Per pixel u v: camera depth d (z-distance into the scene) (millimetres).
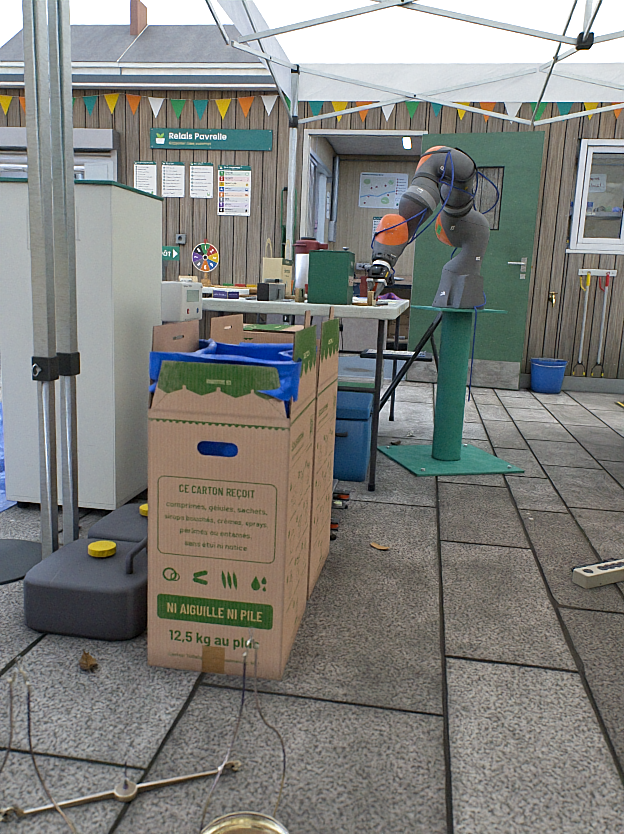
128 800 1120
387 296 4093
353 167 8817
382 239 2728
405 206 2790
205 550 1445
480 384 6016
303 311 2640
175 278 6439
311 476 1741
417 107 5867
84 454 2376
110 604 1577
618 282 5866
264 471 1398
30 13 1597
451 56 4288
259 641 1465
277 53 4095
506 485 3050
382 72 4410
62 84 1724
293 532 1513
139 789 1139
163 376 1392
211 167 6210
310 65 4468
